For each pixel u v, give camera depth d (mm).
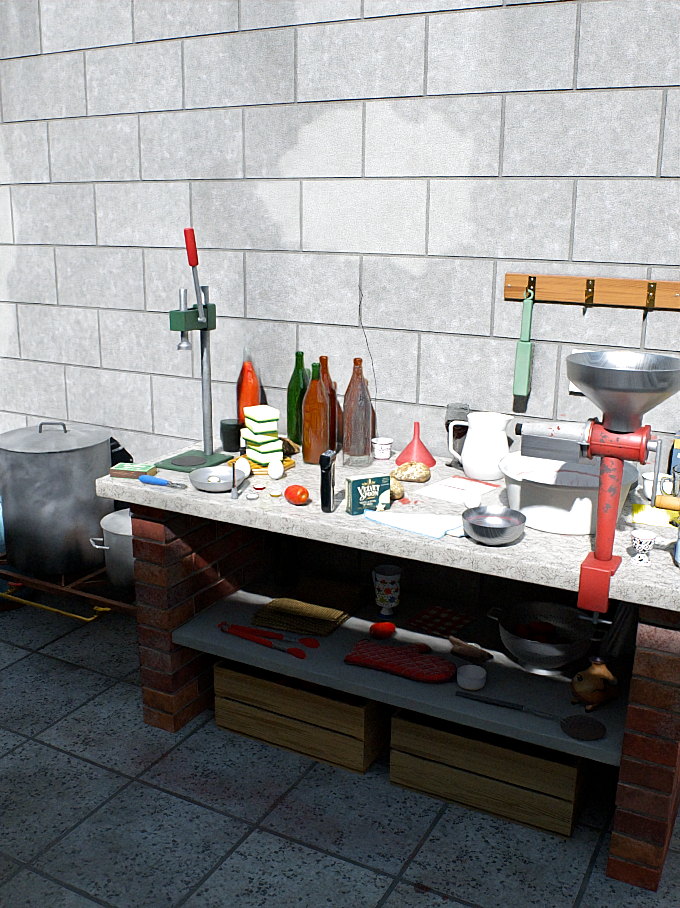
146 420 3191
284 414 2907
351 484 2122
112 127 2965
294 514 2148
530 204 2379
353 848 2156
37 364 3386
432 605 2728
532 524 2055
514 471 2210
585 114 2258
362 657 2363
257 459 2505
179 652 2597
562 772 2146
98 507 3059
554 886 2032
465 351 2564
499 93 2350
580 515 1995
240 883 2035
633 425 1730
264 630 2515
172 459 2561
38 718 2695
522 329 2413
